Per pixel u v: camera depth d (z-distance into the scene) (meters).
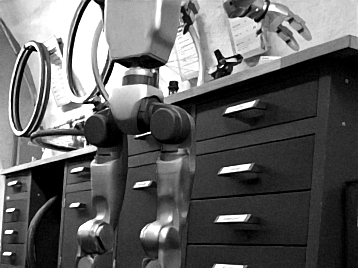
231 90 2.000
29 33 5.234
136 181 2.472
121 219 2.556
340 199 1.684
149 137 2.408
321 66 1.680
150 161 2.391
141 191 2.436
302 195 1.715
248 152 1.915
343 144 1.681
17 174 4.364
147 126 1.848
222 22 3.430
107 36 1.898
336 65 1.659
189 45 3.635
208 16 3.497
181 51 3.710
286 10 1.930
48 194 4.196
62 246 3.660
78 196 3.516
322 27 2.911
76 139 4.640
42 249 4.191
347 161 1.690
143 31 1.822
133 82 1.862
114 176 1.968
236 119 1.972
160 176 1.842
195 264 2.111
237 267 1.875
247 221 1.840
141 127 1.859
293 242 1.733
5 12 5.365
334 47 1.604
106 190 1.964
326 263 1.670
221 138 2.030
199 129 2.136
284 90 1.797
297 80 1.756
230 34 3.337
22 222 4.232
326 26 2.891
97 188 1.977
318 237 1.655
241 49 3.302
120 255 2.546
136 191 2.468
